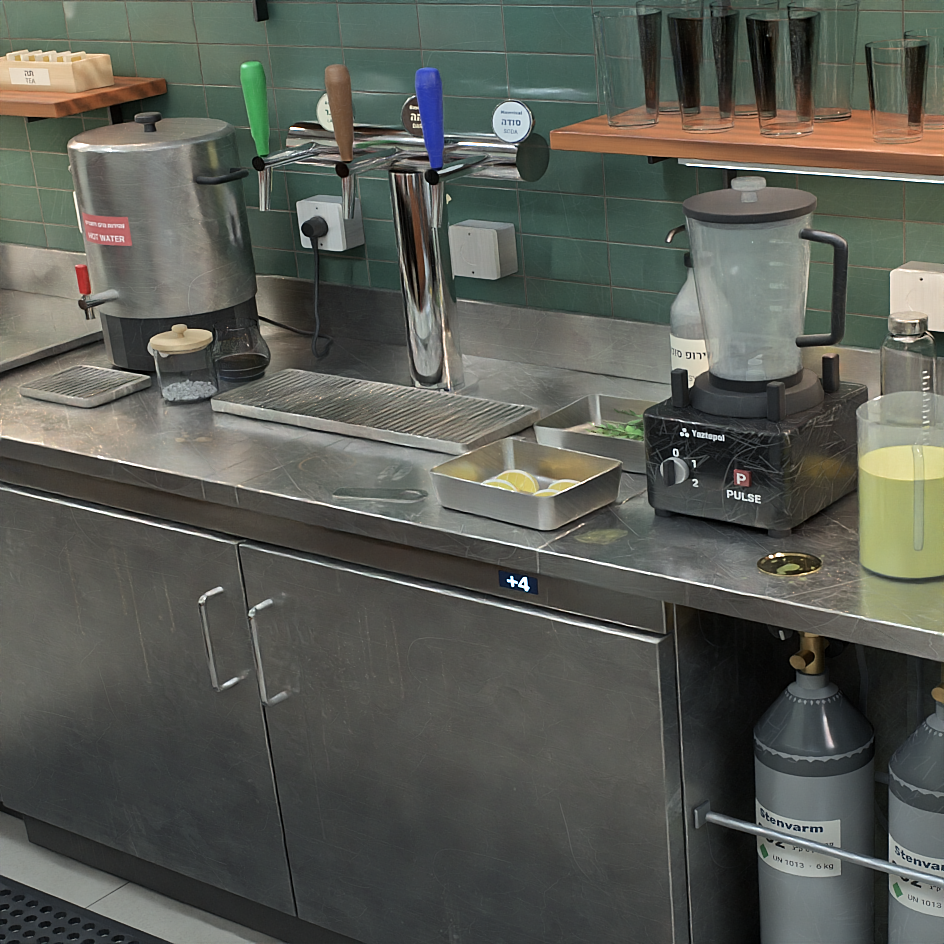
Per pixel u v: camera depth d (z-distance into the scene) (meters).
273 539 2.594
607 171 2.774
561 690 2.360
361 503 2.465
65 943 3.018
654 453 2.307
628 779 2.351
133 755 2.966
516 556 2.304
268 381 2.933
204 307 3.015
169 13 3.169
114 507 2.790
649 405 2.612
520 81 2.803
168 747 2.902
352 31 2.954
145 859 3.061
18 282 3.652
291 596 2.595
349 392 2.896
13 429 2.859
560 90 2.768
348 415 2.793
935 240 2.508
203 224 2.970
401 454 2.630
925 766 2.222
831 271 2.619
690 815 2.375
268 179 2.743
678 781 2.340
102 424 2.850
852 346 2.637
